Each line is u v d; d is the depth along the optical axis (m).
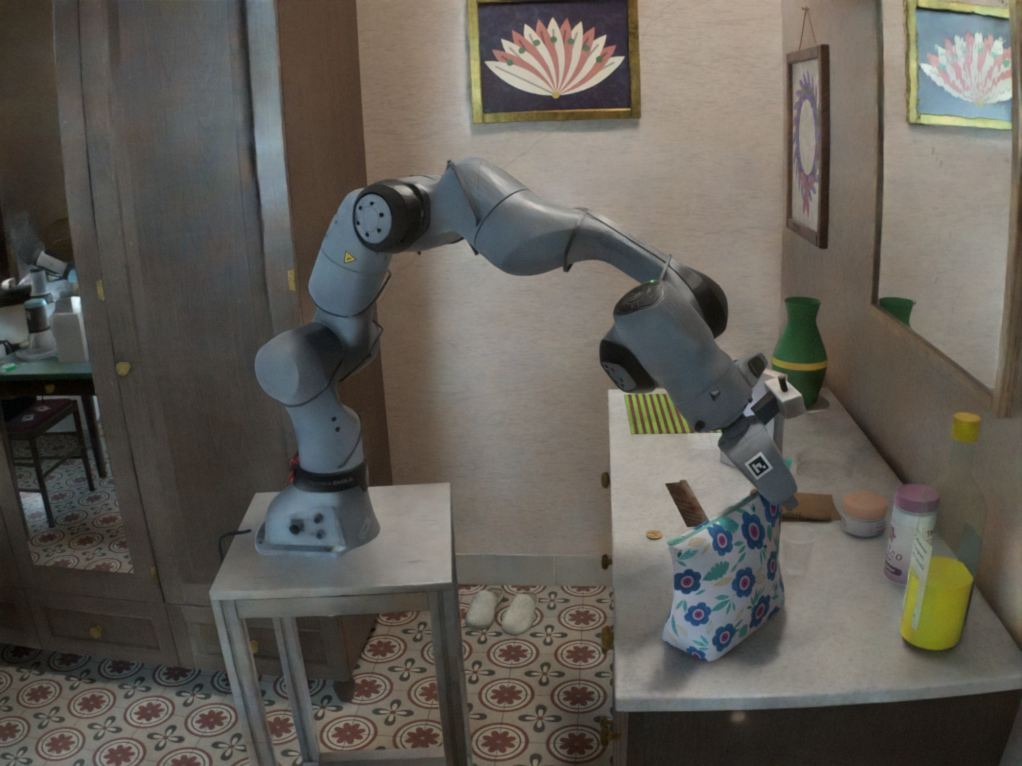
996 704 0.882
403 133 2.456
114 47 1.766
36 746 2.039
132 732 2.136
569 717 2.202
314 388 1.344
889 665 0.909
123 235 1.904
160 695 2.305
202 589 2.182
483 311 2.599
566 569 2.832
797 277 2.259
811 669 0.920
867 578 1.096
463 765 1.464
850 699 0.877
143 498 2.114
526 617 2.610
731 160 2.385
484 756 2.067
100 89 1.795
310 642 2.197
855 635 0.974
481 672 2.413
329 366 1.360
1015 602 0.971
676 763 0.943
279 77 1.760
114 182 1.862
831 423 1.655
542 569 2.841
